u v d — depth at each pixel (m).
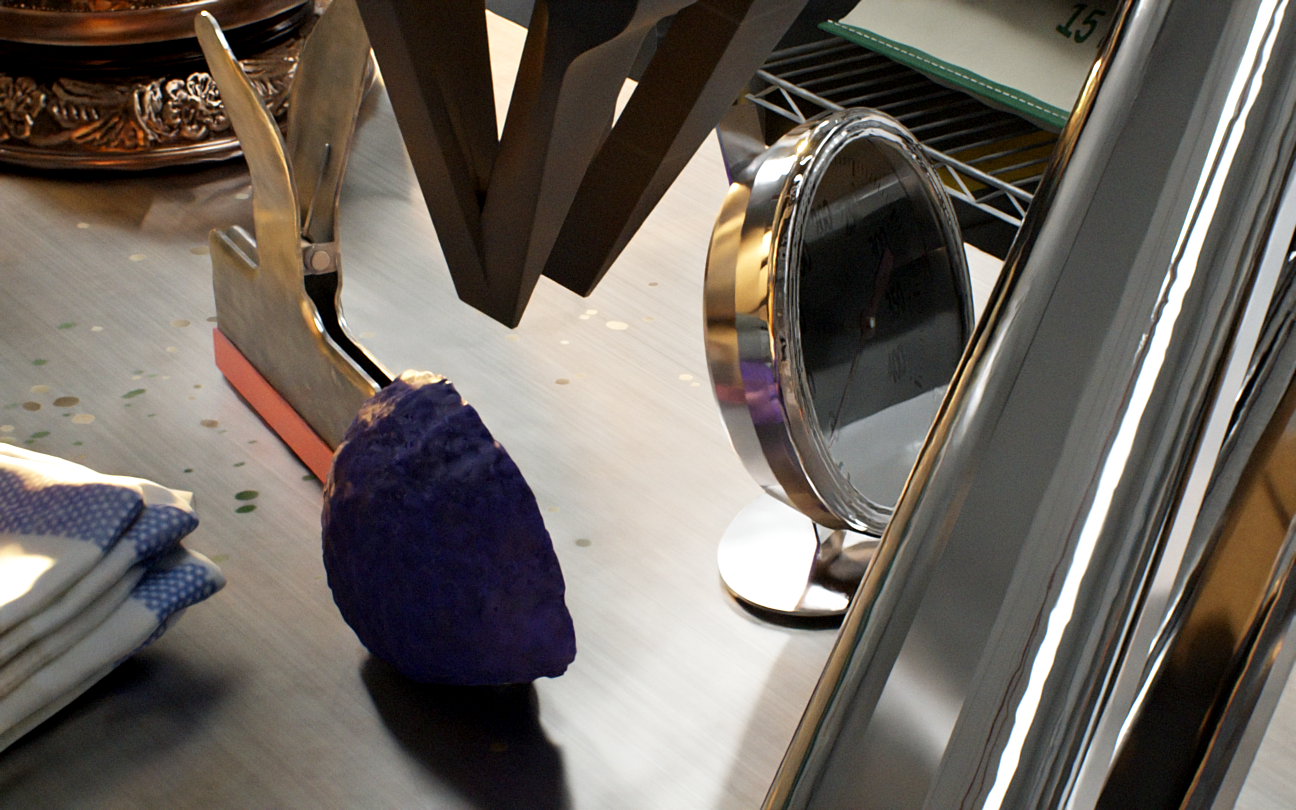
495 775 0.496
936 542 0.309
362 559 0.506
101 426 0.612
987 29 2.787
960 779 0.294
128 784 0.496
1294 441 0.406
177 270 0.680
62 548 0.519
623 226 0.497
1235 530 0.396
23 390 0.628
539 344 0.641
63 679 0.508
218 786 0.495
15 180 0.731
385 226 0.699
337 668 0.527
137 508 0.525
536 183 0.461
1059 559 0.305
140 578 0.527
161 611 0.523
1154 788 0.367
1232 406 0.327
